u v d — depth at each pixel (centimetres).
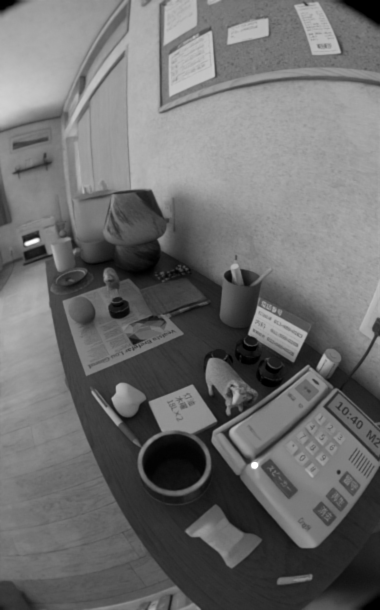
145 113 61.4
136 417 30.8
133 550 52.8
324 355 31.7
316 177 29.0
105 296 58.6
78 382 35.7
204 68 31.7
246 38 18.6
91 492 74.8
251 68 24.1
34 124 216.3
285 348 38.3
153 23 29.8
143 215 56.0
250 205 44.5
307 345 41.8
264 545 14.2
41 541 46.1
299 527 12.9
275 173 35.7
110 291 56.5
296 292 42.4
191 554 14.4
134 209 54.8
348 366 35.1
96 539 54.9
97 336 45.7
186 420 29.3
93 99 103.0
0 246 290.1
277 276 45.5
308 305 40.7
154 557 14.0
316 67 14.8
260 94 27.9
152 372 38.1
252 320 47.2
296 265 40.3
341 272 32.0
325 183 28.1
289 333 37.3
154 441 20.1
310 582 7.2
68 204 325.5
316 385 28.0
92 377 36.8
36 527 51.8
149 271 70.2
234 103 33.9
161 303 53.8
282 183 35.5
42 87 116.2
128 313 51.4
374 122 14.5
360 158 20.4
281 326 38.3
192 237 67.5
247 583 9.9
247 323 46.6
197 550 14.8
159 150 64.3
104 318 50.7
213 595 9.0
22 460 80.7
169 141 58.0
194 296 55.6
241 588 9.4
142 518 18.4
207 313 51.7
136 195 53.9
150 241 60.7
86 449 93.6
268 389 34.1
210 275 66.5
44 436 95.8
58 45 54.8
